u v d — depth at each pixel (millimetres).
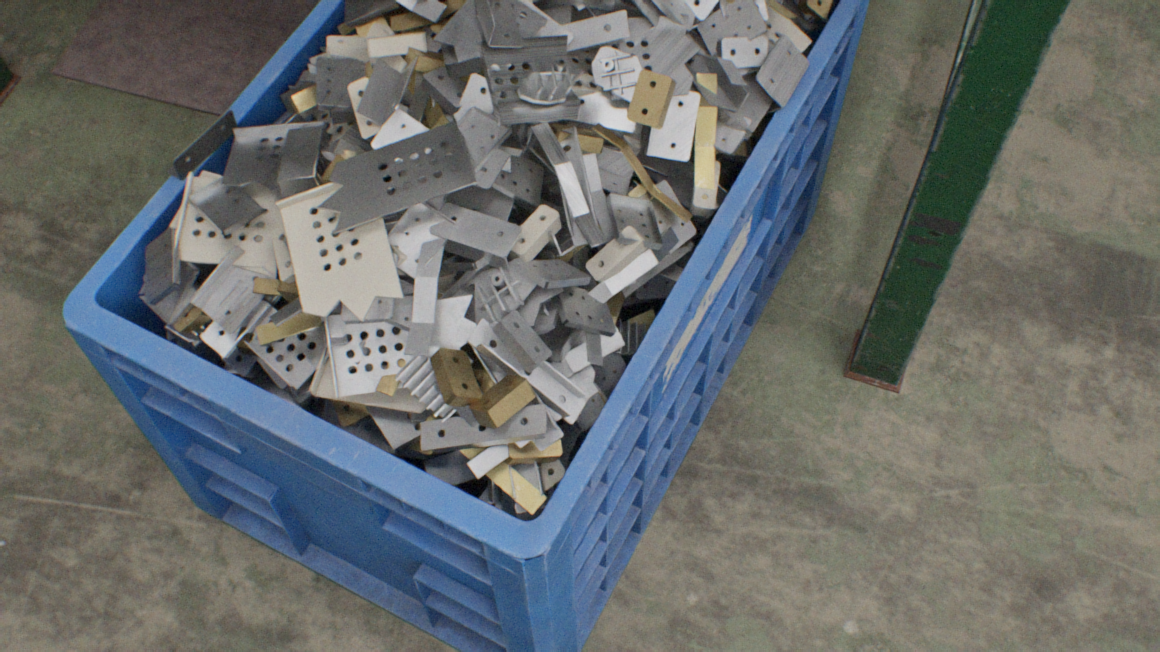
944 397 1259
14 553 1185
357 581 1152
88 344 905
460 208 860
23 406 1262
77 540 1191
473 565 903
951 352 1284
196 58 1483
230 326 883
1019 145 1415
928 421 1246
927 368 1275
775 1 1010
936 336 1293
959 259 1340
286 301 937
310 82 956
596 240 846
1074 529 1188
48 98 1461
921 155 1409
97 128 1438
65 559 1182
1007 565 1171
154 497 1212
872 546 1182
